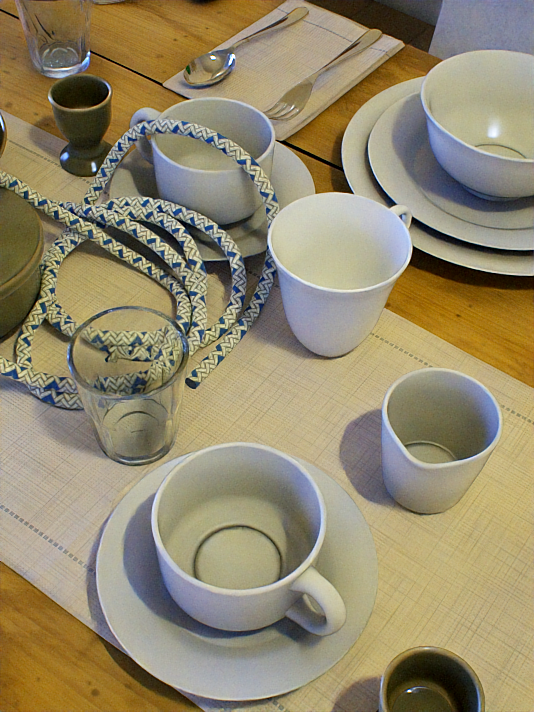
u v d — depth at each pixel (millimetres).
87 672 523
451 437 608
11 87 861
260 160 690
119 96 857
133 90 863
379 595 558
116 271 717
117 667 525
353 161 774
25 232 634
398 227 630
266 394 649
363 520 565
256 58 894
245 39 887
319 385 655
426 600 557
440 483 553
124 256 710
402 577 566
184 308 668
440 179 779
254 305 686
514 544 582
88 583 556
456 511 596
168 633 524
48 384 625
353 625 524
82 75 762
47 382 625
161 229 728
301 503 541
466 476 551
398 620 548
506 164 692
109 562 543
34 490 594
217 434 626
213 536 558
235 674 507
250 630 533
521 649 539
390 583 563
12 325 647
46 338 673
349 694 520
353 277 677
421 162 792
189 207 708
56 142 811
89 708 510
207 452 530
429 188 771
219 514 567
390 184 752
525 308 709
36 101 848
